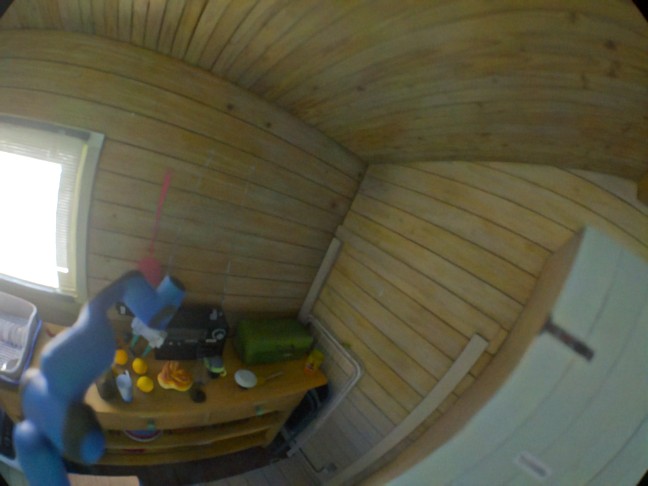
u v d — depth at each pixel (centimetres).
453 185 91.6
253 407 88.1
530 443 18.9
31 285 39.4
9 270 30.5
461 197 88.2
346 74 58.5
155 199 72.7
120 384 46.4
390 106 69.7
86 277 60.8
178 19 34.5
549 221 58.2
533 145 54.0
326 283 140.7
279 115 88.1
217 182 85.9
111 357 27.3
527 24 17.3
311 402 120.6
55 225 44.3
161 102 58.2
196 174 79.2
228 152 83.1
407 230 106.5
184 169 75.3
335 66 55.7
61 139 35.9
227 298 112.4
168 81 55.8
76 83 32.1
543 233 59.9
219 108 72.6
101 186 56.2
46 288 47.9
